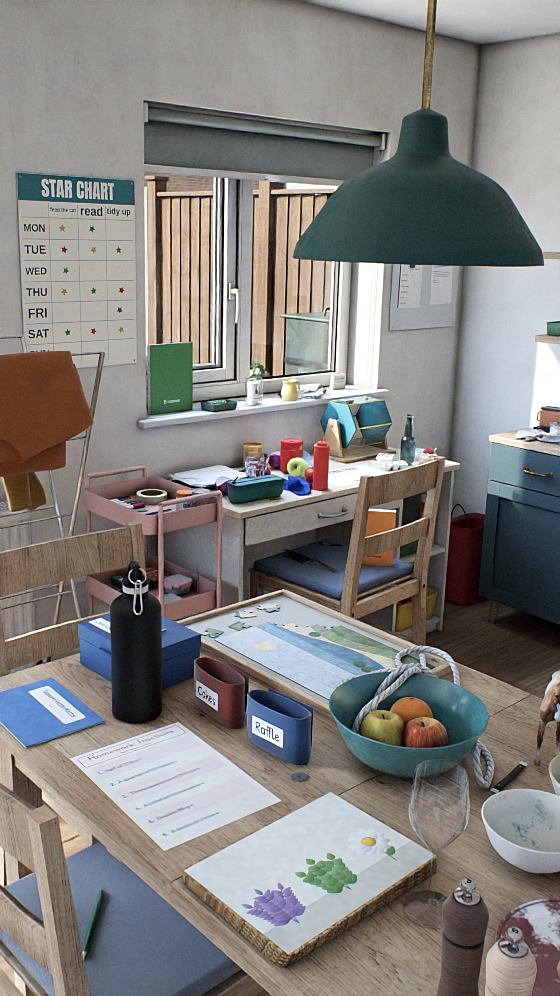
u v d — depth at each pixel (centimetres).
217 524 300.4
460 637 391.5
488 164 415.5
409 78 384.7
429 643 384.9
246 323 378.1
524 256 121.5
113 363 319.2
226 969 149.2
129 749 159.0
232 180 360.2
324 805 141.4
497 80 405.8
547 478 369.4
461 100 408.4
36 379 228.2
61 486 316.4
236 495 313.3
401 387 422.1
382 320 404.5
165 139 321.5
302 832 134.9
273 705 162.2
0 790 125.3
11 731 163.0
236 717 165.9
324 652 195.8
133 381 326.7
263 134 348.6
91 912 159.9
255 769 154.1
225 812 142.4
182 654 181.8
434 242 116.9
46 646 226.1
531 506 377.8
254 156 348.0
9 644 219.0
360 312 411.5
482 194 121.3
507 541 389.1
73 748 158.9
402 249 117.1
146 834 136.8
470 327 436.0
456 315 437.4
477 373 437.1
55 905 121.6
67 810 160.5
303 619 212.8
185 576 322.0
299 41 343.4
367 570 326.8
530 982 91.8
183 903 125.7
